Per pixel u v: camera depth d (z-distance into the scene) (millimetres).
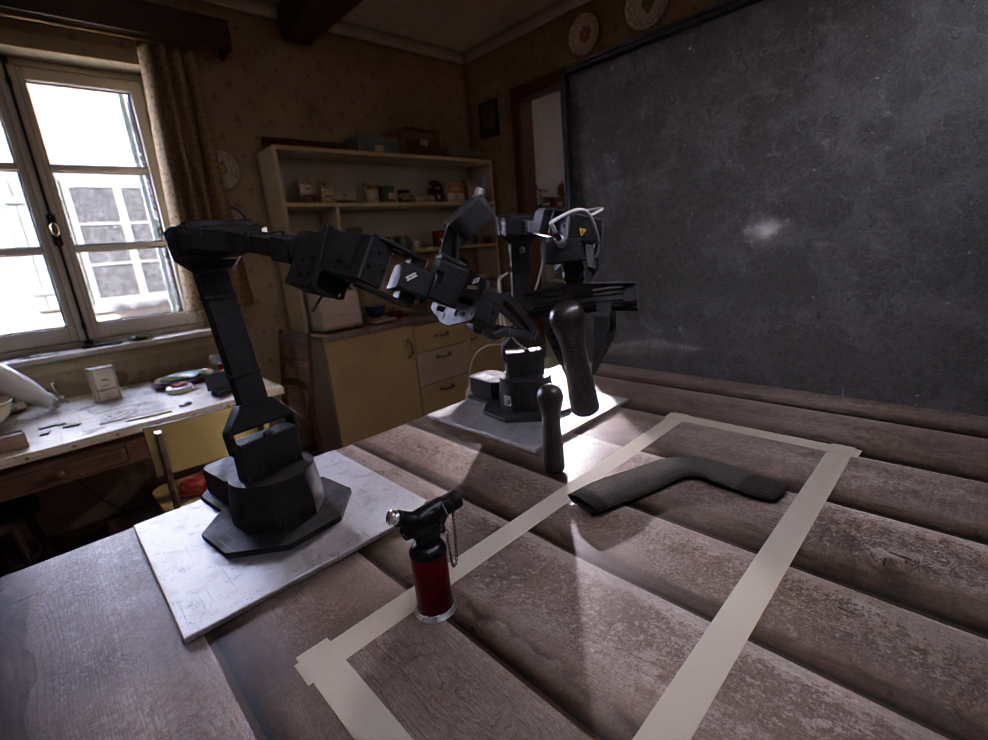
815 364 1084
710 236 1182
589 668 451
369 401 2801
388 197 3034
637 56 1205
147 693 466
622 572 574
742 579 546
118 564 678
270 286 2765
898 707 392
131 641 534
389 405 2900
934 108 856
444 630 511
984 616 470
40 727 440
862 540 593
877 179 934
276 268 2776
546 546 635
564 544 636
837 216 992
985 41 796
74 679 490
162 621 560
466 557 627
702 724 392
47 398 1925
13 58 2053
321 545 666
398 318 2991
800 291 1072
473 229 505
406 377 2961
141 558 687
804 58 970
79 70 2200
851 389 1046
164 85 2222
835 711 393
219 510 775
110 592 619
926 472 731
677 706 408
